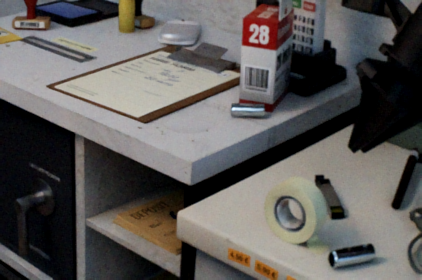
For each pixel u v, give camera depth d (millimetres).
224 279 738
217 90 1033
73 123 998
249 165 926
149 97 1014
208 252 725
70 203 1089
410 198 741
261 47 945
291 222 687
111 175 1067
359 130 716
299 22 1040
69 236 1109
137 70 1111
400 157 829
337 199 731
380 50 686
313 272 636
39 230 1168
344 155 842
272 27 930
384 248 660
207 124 939
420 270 609
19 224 1121
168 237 993
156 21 1358
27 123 1127
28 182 1161
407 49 663
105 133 952
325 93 1019
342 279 622
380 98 693
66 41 1263
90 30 1317
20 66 1158
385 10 698
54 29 1329
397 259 641
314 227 658
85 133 983
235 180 916
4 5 1812
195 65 1120
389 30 1059
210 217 734
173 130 927
